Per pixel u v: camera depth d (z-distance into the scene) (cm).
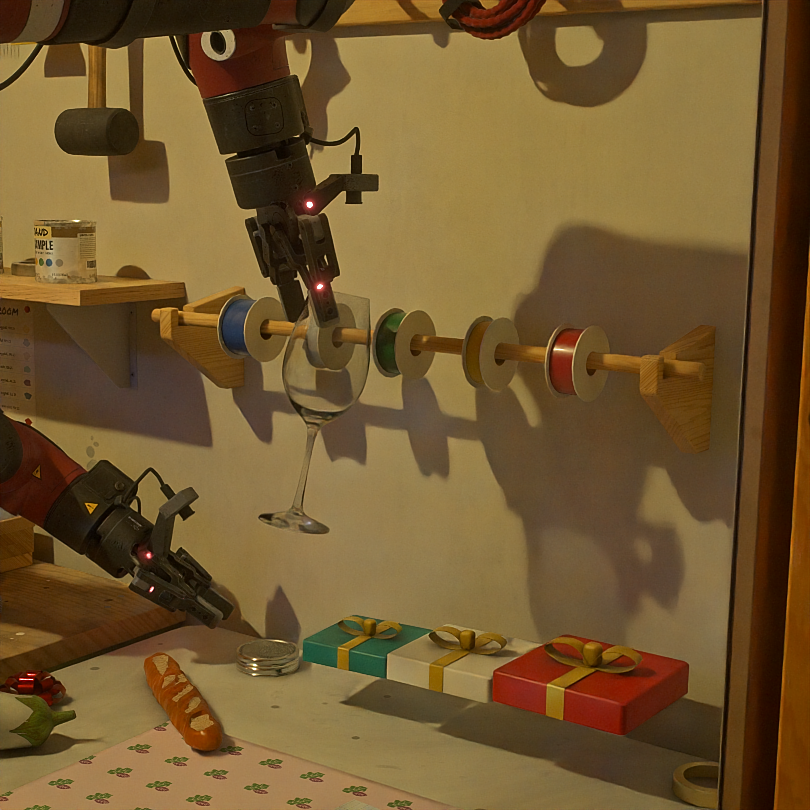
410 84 152.0
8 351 196.3
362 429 161.6
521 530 150.7
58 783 130.2
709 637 139.4
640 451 141.3
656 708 130.6
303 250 130.0
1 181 192.9
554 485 147.6
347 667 145.6
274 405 168.9
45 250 169.1
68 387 190.0
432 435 156.0
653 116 136.1
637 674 132.6
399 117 153.4
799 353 70.7
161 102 173.7
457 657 140.2
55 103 184.7
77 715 146.3
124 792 128.5
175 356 177.6
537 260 145.5
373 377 159.7
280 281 135.5
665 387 127.1
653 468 140.7
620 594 144.6
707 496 137.7
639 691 128.1
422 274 154.1
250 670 158.5
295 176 127.3
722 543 137.4
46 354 191.8
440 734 143.1
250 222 135.7
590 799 128.9
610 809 126.9
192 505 179.0
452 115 149.4
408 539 159.6
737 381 134.4
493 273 148.8
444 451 155.3
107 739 140.4
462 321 151.8
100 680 156.4
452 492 155.3
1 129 191.6
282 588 171.8
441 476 155.9
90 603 177.1
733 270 133.3
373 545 162.7
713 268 134.5
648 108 136.3
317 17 114.0
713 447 136.7
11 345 195.8
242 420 172.2
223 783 130.7
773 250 66.8
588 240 141.8
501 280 148.3
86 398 188.2
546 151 143.4
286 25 116.5
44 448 162.2
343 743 140.4
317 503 166.9
